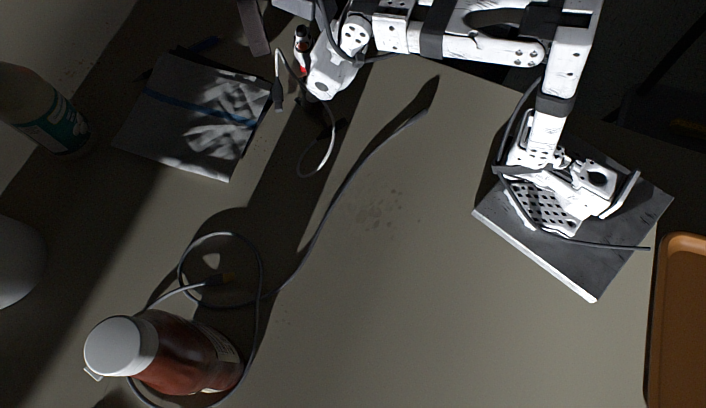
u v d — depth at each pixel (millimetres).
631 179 451
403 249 537
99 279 538
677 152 569
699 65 1479
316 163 583
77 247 554
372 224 550
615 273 502
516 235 521
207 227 557
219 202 568
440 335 501
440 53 361
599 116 1429
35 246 532
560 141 562
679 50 841
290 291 524
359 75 629
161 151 580
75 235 559
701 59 1486
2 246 486
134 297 529
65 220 567
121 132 587
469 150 581
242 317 516
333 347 500
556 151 472
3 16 684
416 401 478
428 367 490
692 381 474
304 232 549
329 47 411
